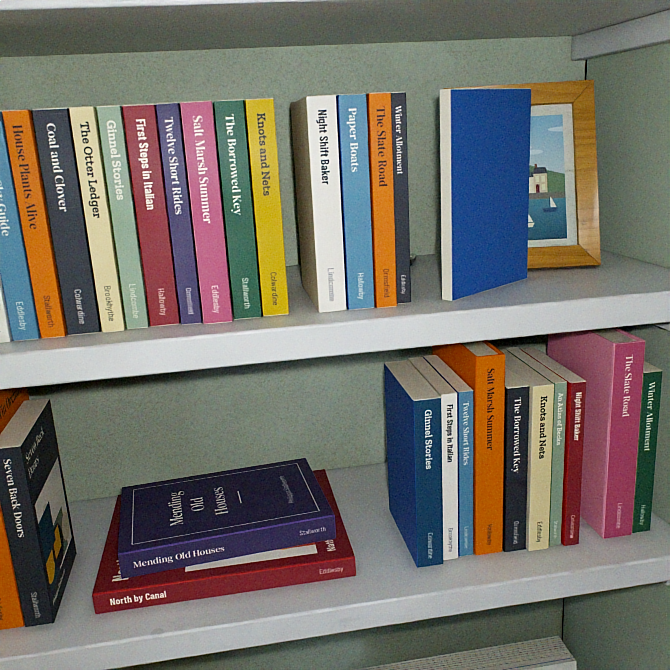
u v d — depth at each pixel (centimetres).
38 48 75.9
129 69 84.4
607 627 101.9
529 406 76.1
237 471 91.2
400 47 88.9
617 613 98.7
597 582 77.1
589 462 83.2
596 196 81.0
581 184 81.0
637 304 69.0
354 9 62.2
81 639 70.0
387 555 80.9
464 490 77.7
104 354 61.8
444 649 114.5
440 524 77.3
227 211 64.6
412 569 78.1
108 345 61.7
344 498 94.0
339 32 76.4
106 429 95.6
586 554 79.1
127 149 63.3
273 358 64.4
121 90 84.9
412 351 99.9
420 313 66.1
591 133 80.8
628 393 77.1
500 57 91.2
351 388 99.9
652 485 81.2
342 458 102.5
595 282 74.5
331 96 63.2
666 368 82.2
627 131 85.3
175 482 89.2
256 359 64.2
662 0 66.6
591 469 82.9
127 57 84.1
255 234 67.6
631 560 77.6
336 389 99.5
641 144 82.8
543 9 68.1
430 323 66.0
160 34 70.7
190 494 86.0
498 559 79.1
